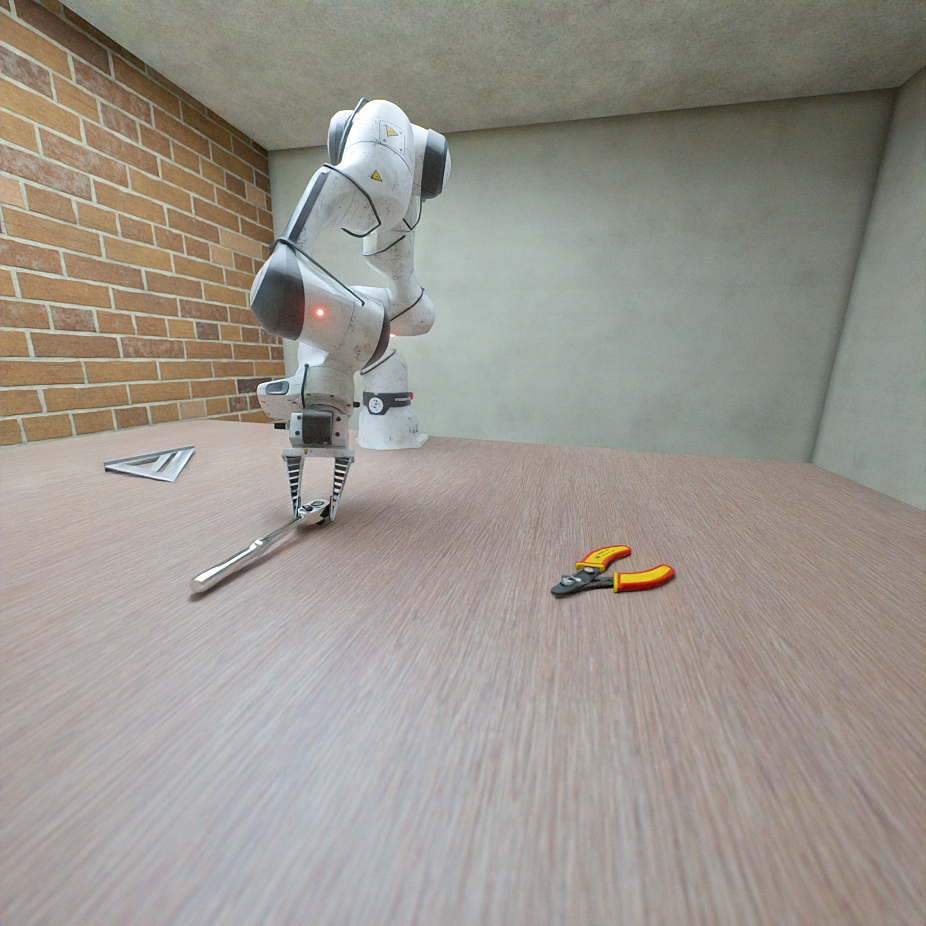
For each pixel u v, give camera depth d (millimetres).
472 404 1893
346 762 227
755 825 201
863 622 365
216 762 225
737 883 178
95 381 1239
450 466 869
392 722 253
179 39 1204
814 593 411
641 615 367
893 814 207
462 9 1077
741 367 1610
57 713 253
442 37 1172
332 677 287
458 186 1695
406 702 268
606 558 458
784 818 204
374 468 838
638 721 258
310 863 181
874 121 1359
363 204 581
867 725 259
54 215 1111
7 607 356
